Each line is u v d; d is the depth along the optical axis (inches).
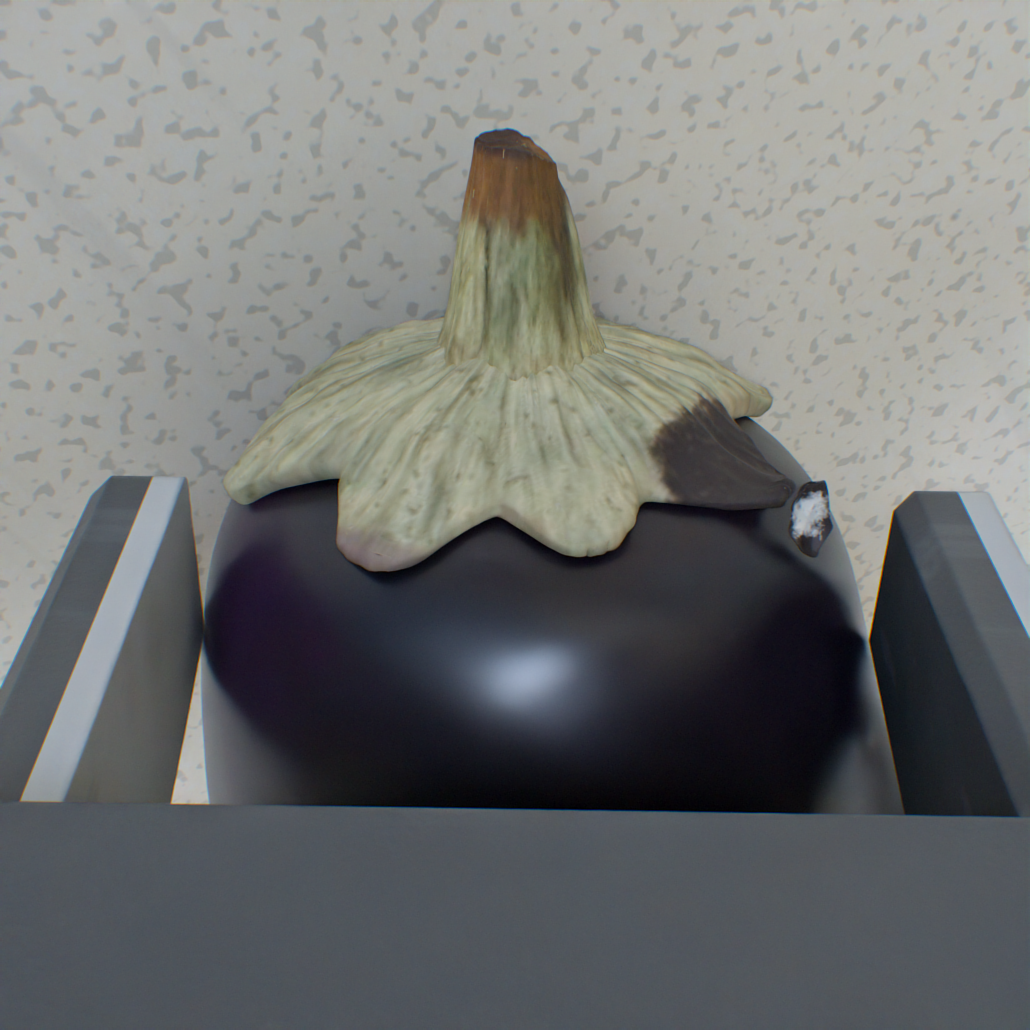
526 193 6.12
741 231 7.86
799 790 6.12
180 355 7.41
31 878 3.82
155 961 3.64
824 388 8.65
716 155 7.55
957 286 8.46
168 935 3.70
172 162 6.82
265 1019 3.53
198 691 8.74
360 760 5.94
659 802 5.86
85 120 6.60
